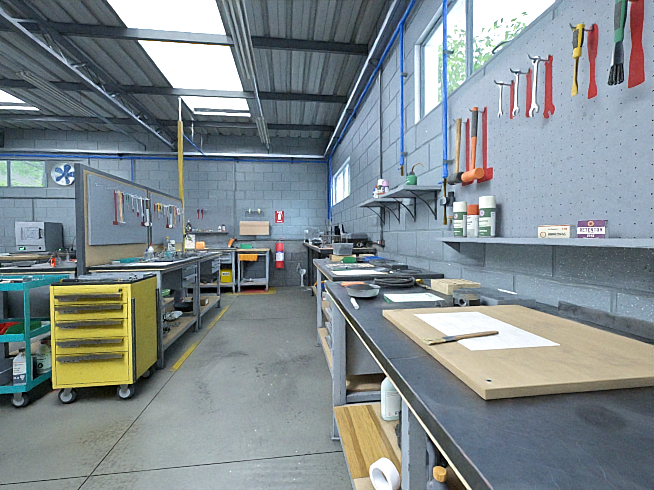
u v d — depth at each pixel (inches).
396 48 105.13
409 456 25.00
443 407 18.14
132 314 82.33
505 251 53.45
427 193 82.83
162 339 104.86
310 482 55.52
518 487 12.36
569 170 40.27
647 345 25.94
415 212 90.54
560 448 14.59
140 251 136.93
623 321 31.93
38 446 65.76
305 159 273.32
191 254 148.47
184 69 168.01
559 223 41.84
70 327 80.35
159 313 103.80
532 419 16.89
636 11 32.31
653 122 31.00
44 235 230.14
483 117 57.63
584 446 14.71
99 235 105.82
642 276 32.84
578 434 15.59
